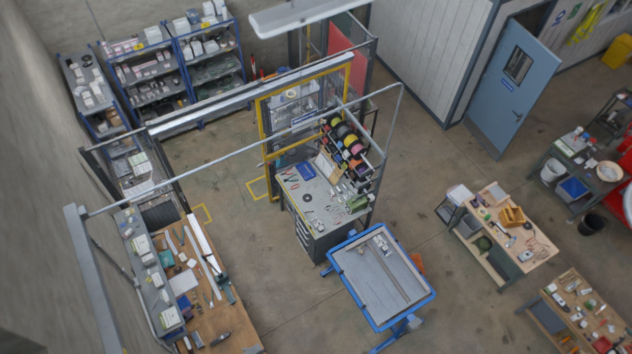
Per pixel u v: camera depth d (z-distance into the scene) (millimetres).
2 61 2855
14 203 1920
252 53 6906
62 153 3327
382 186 6396
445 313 5372
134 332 2930
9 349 1467
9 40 3355
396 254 4826
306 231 5192
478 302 5460
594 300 4602
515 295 5524
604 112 7029
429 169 6590
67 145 3655
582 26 6547
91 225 3156
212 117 6862
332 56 4610
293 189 5295
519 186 6459
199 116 4115
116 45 5331
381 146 6814
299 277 5583
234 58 6474
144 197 4746
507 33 5570
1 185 1871
